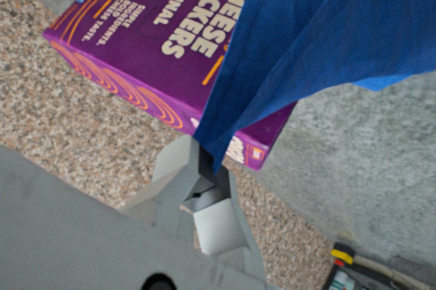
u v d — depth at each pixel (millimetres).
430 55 167
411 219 464
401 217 481
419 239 524
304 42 102
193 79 158
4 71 514
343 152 405
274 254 880
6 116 513
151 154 674
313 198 685
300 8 132
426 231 473
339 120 342
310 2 134
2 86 511
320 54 115
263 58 128
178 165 83
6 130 513
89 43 178
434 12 148
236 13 175
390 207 472
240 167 818
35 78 543
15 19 527
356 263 1096
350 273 1180
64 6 503
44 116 552
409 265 685
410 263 666
